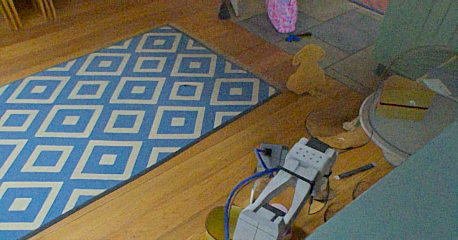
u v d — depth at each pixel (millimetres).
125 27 3143
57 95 2469
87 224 1780
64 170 2010
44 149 2119
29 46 2911
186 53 2857
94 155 2090
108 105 2403
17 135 2197
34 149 2118
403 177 273
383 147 738
